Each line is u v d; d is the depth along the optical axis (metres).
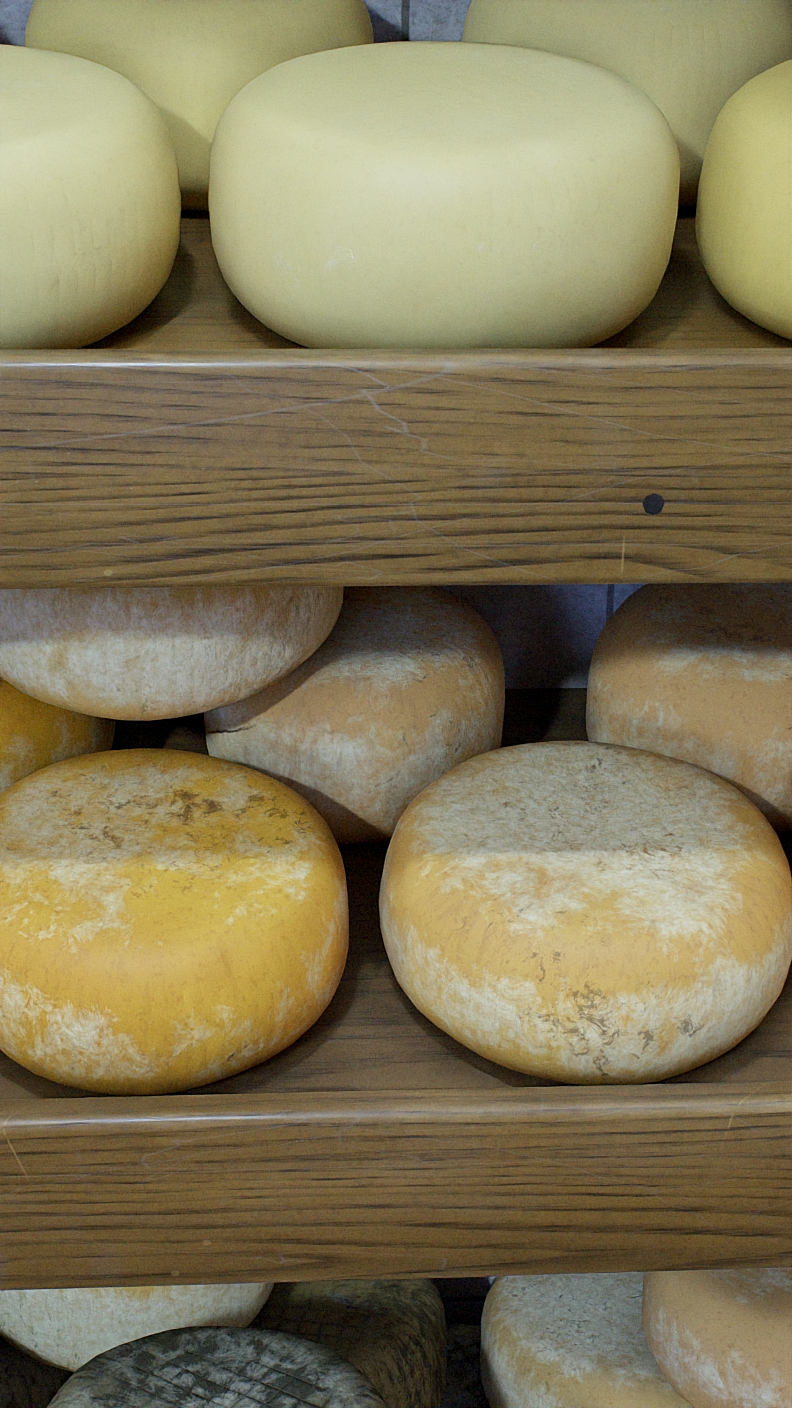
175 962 0.733
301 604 0.821
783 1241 0.760
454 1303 1.135
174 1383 0.846
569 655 1.015
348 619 0.901
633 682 0.889
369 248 0.652
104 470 0.650
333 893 0.782
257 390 0.644
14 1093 0.770
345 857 0.898
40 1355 0.948
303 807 0.812
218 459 0.651
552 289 0.662
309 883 0.773
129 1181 0.735
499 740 0.918
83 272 0.665
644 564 0.671
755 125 0.698
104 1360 0.860
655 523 0.666
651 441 0.657
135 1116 0.729
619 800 0.817
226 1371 0.854
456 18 0.913
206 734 0.910
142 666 0.797
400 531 0.662
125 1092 0.755
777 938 0.773
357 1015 0.811
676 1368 0.927
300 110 0.679
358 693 0.858
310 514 0.658
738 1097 0.744
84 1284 0.748
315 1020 0.785
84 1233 0.741
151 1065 0.744
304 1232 0.746
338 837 0.887
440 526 0.662
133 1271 0.747
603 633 0.923
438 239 0.647
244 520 0.658
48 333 0.671
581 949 0.743
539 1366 0.978
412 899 0.777
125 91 0.702
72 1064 0.745
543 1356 0.980
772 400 0.656
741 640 0.893
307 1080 0.779
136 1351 0.865
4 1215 0.736
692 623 0.904
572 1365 0.972
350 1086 0.777
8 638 0.810
